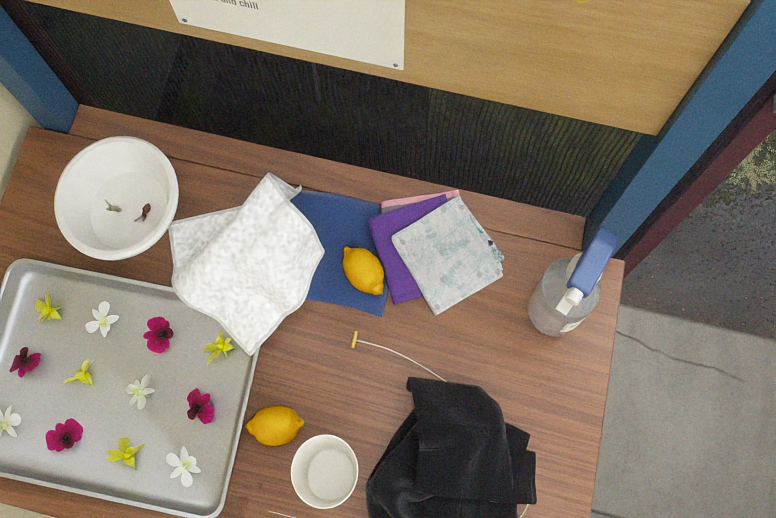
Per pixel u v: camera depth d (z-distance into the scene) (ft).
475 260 3.545
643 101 2.417
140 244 3.400
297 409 3.396
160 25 2.689
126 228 3.620
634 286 6.034
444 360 3.450
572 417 3.377
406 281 3.507
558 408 3.388
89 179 3.608
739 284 6.030
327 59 2.635
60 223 3.429
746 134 3.232
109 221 3.630
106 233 3.614
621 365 5.865
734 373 5.842
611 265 3.563
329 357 3.457
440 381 3.379
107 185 3.680
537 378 3.425
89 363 3.452
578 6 2.070
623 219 3.175
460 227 3.579
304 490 3.138
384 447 3.349
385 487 3.170
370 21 2.357
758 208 6.201
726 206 6.207
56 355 3.463
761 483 5.624
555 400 3.398
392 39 2.420
